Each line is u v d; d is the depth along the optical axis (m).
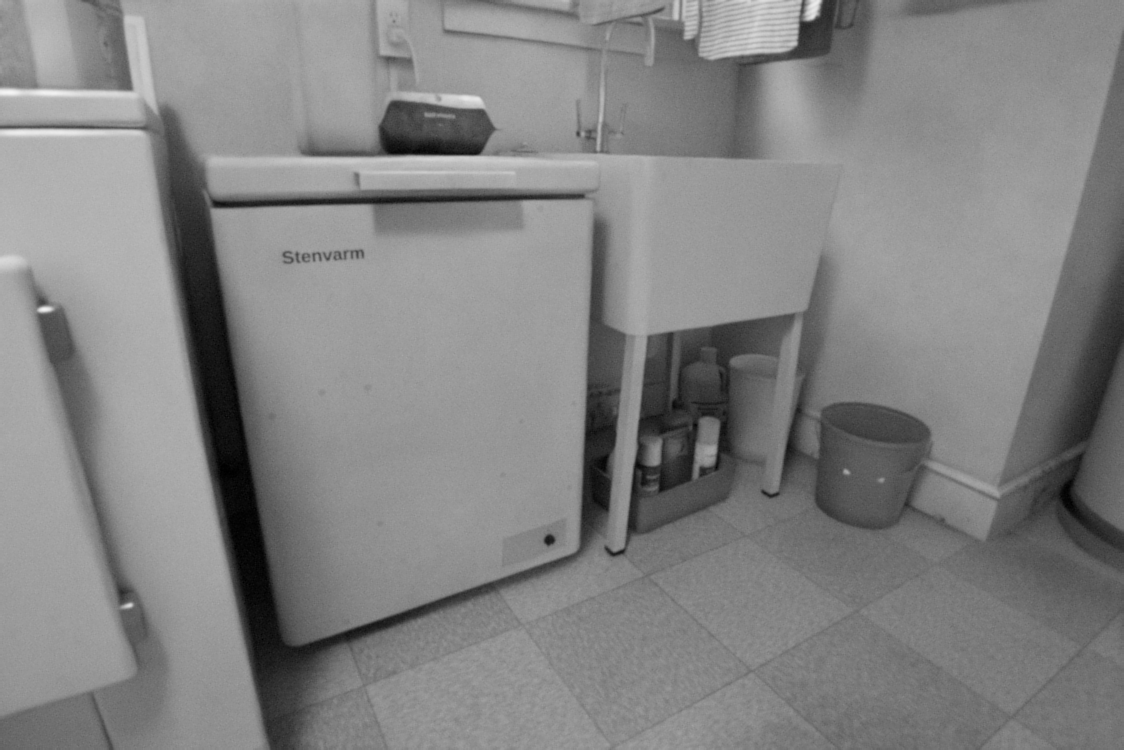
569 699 1.017
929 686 1.049
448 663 1.083
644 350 1.246
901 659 1.108
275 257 0.847
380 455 1.022
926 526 1.525
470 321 1.032
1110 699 1.015
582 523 1.511
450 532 1.143
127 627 0.627
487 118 1.296
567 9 1.515
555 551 1.297
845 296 1.714
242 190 0.797
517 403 1.132
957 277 1.443
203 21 1.184
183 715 0.719
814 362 1.838
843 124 1.634
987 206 1.360
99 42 0.561
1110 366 1.622
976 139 1.357
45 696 0.596
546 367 1.140
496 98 1.538
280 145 1.324
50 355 0.523
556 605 1.233
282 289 0.864
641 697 1.024
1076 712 0.991
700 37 1.588
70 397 0.565
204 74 1.213
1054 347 1.361
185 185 1.255
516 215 1.016
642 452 1.454
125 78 0.769
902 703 1.015
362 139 0.898
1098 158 1.196
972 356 1.441
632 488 1.547
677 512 1.514
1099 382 1.611
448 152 1.304
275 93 1.288
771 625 1.190
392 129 1.217
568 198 1.086
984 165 1.351
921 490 1.586
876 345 1.654
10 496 0.531
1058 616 1.215
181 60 1.185
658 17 1.651
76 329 0.552
